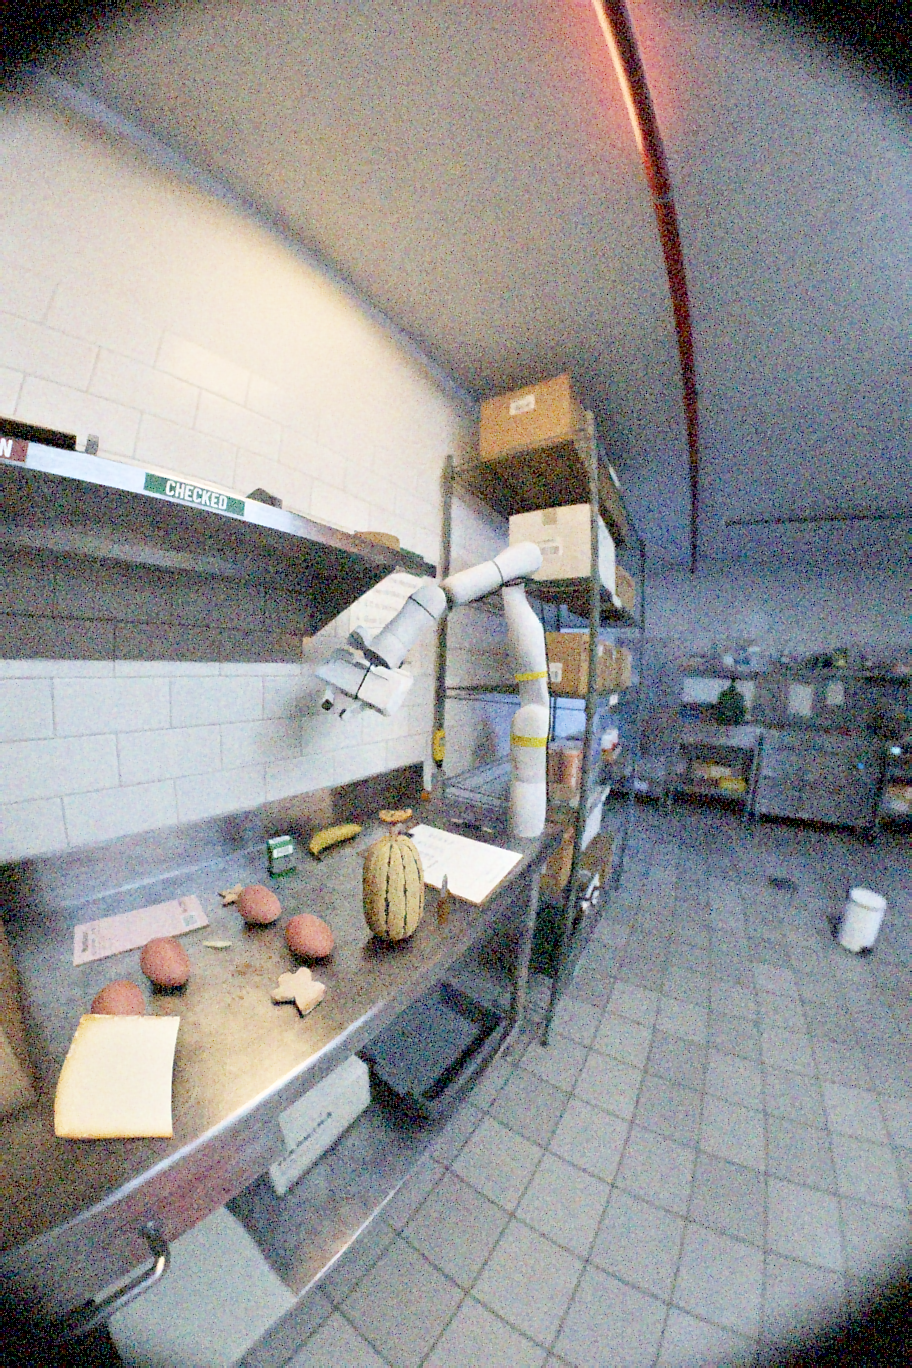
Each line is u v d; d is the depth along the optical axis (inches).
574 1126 28.52
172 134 13.35
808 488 62.50
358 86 12.62
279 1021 13.27
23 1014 9.45
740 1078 30.16
